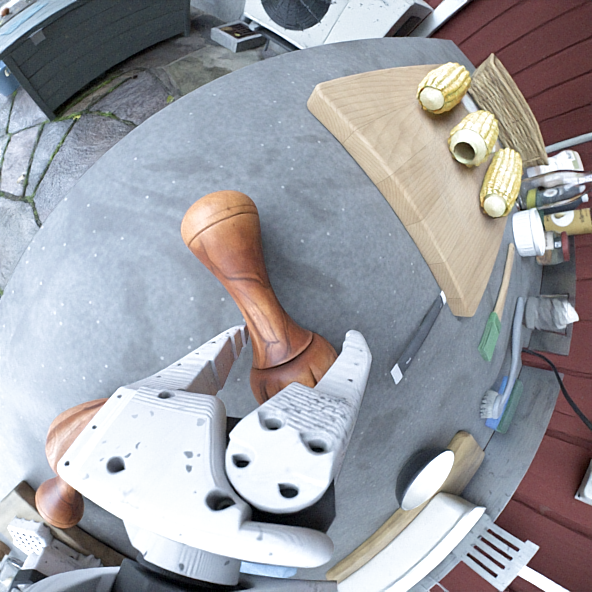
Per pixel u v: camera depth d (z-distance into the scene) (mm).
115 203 98
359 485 163
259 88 123
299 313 138
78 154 671
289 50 724
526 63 274
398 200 149
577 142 325
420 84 131
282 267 134
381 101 134
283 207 133
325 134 141
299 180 136
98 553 65
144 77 735
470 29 322
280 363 93
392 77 141
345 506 160
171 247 112
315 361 94
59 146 611
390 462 175
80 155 677
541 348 289
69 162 656
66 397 87
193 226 84
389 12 341
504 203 145
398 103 141
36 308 80
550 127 409
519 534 107
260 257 100
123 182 99
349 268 149
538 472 160
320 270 142
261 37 875
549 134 437
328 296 144
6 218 518
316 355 96
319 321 143
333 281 145
